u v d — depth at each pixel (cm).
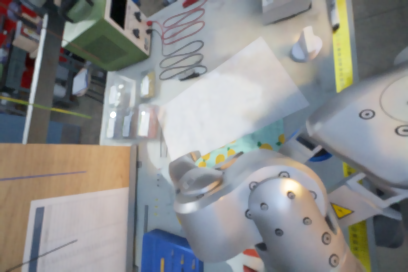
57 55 45.4
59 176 34.0
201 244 8.3
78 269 33.8
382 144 9.4
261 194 7.5
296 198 7.0
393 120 9.2
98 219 37.2
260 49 30.7
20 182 30.3
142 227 40.7
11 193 29.4
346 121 10.7
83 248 34.8
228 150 31.4
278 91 28.0
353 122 10.4
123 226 40.3
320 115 12.0
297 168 7.6
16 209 29.5
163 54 44.9
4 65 191.3
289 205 7.0
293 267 7.3
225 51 34.8
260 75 30.1
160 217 38.1
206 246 8.2
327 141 11.4
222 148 32.0
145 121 40.8
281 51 28.8
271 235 7.5
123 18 37.7
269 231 7.5
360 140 10.1
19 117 186.0
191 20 41.1
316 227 7.0
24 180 30.7
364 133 10.0
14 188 29.7
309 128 12.6
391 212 27.1
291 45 28.1
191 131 36.4
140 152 44.6
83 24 37.4
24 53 202.4
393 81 9.4
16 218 29.4
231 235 8.1
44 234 31.3
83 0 39.3
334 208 12.0
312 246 6.9
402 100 9.1
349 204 11.2
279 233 7.1
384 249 75.3
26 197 30.5
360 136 10.1
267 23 30.1
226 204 8.2
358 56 88.9
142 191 42.3
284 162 7.8
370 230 20.5
